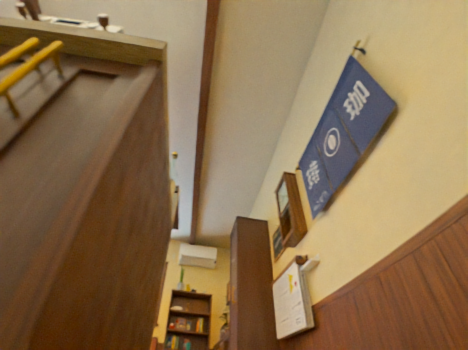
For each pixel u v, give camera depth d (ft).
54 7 5.535
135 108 0.961
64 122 0.920
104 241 0.762
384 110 3.023
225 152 8.968
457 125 2.070
